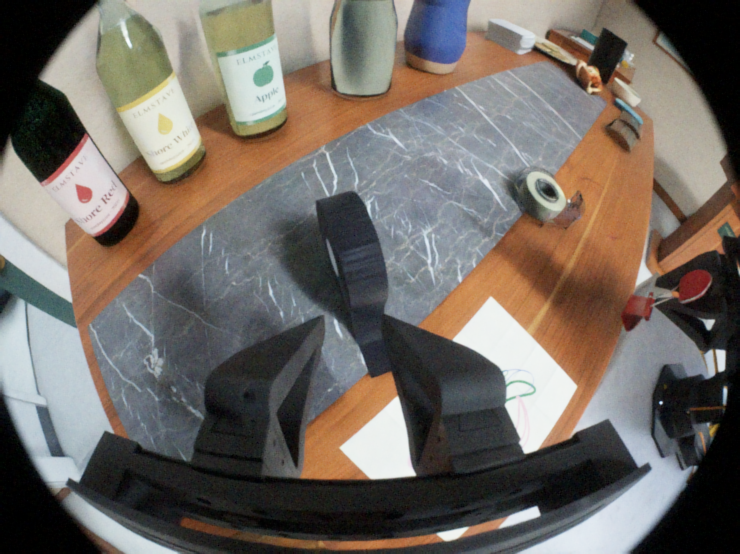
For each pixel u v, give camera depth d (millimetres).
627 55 880
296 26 355
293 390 107
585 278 258
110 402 181
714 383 213
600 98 507
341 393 204
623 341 397
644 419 314
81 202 182
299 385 109
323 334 140
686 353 365
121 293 227
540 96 432
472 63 471
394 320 129
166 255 248
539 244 273
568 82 510
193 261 246
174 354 207
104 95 219
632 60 1152
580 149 367
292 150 316
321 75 406
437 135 335
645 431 303
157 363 202
